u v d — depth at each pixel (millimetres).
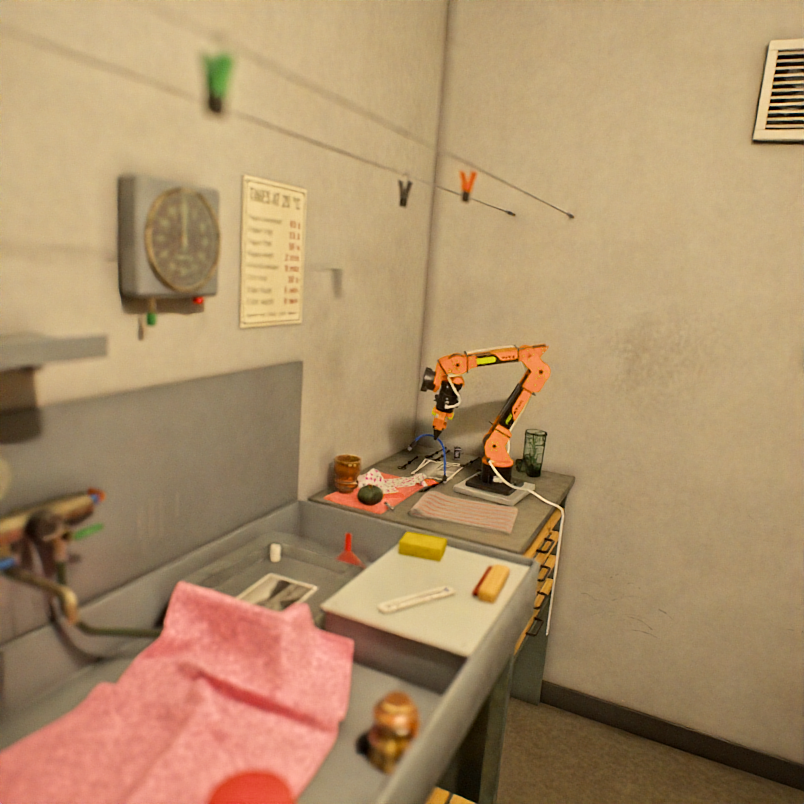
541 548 2142
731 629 2116
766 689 2099
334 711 1069
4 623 1043
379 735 1003
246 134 1392
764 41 1826
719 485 2063
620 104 2011
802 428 1939
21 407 1023
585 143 2072
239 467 1533
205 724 1034
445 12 2169
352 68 1719
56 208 1024
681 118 1946
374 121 1864
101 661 1213
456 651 1151
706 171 1940
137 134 1140
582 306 2157
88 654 1188
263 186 1461
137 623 1288
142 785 916
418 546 1494
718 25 1867
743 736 2153
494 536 1676
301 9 1491
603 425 2189
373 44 1794
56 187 1019
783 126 1809
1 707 1042
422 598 1301
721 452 2045
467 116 2220
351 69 1716
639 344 2099
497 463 1969
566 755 2177
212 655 1245
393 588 1351
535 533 1752
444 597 1325
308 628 1268
